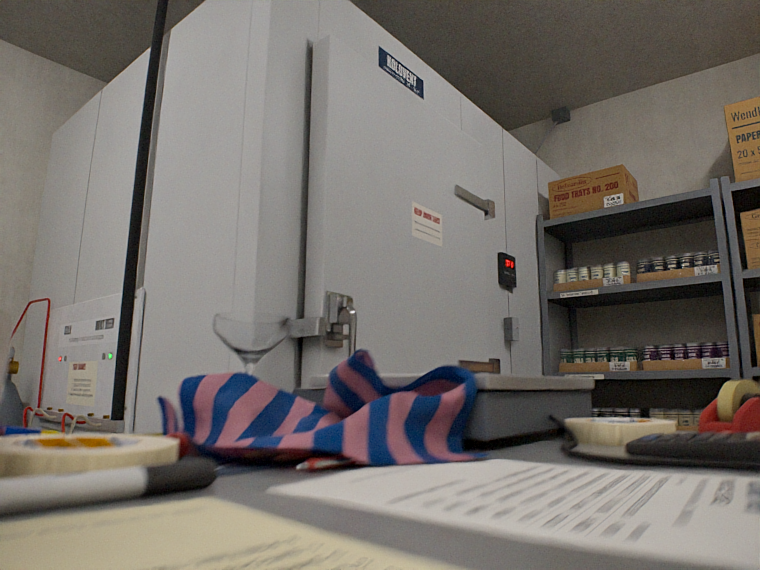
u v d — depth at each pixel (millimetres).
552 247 3157
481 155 2344
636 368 2567
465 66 2976
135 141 2055
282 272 1476
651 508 269
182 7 2499
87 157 2397
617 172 2762
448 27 2649
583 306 3178
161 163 1871
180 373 1573
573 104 3363
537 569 185
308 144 1616
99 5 2458
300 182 1572
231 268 1482
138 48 2811
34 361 2476
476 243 2214
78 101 2992
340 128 1606
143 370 1726
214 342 1481
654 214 2792
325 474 384
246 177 1502
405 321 1754
